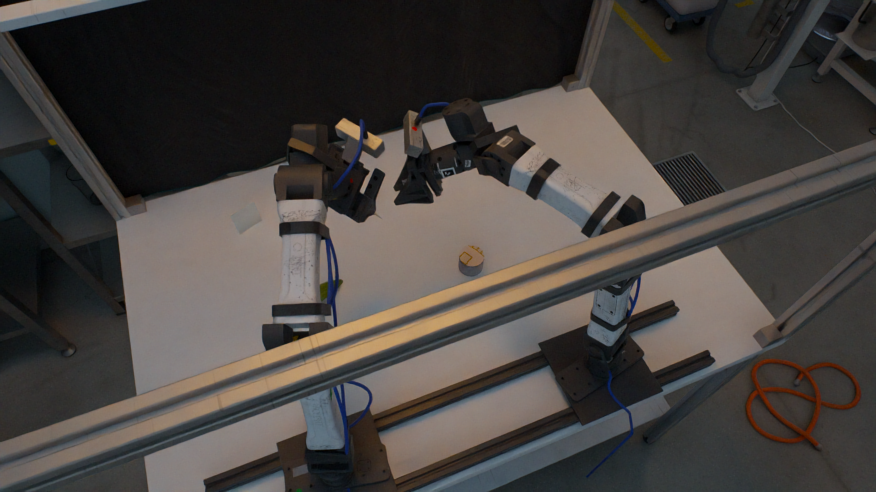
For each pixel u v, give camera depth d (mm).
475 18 1487
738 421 2109
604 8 1545
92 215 1991
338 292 1378
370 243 1456
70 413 2111
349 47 1396
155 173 1483
